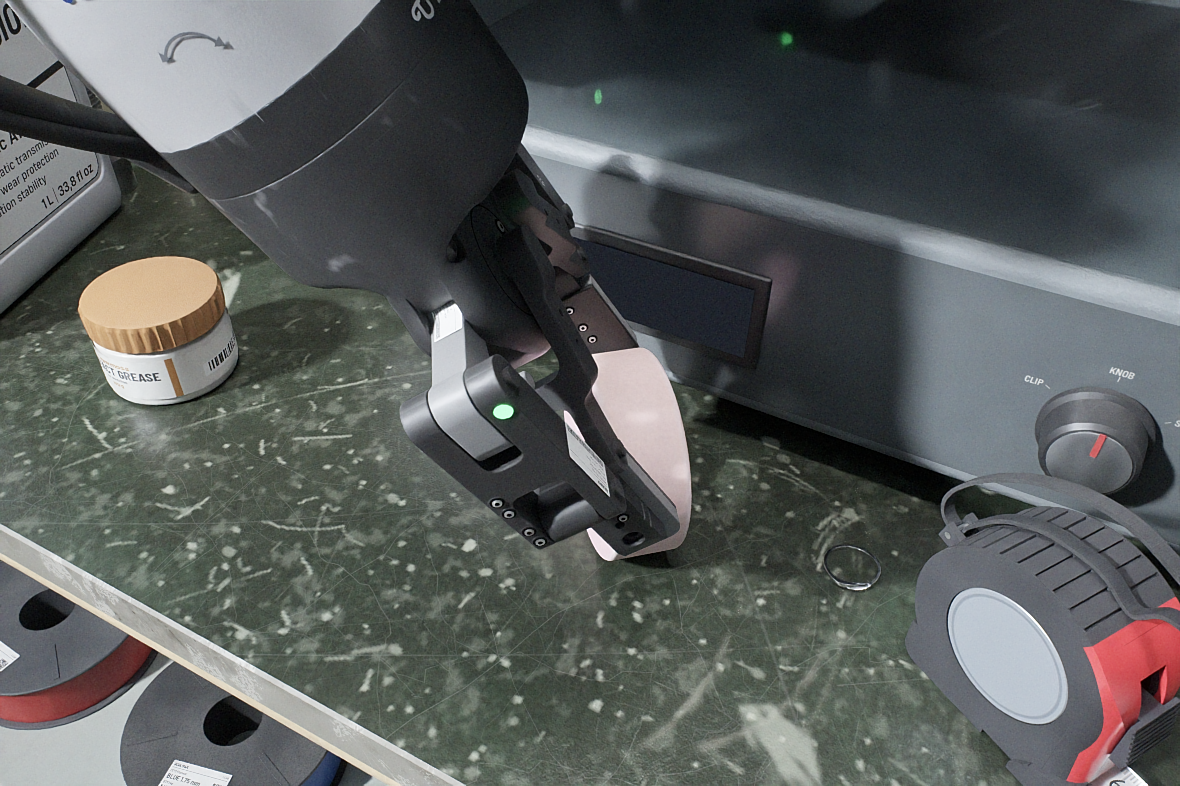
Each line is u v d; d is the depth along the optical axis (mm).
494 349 234
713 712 278
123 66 170
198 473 350
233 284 447
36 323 421
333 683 283
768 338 337
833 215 300
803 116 354
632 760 266
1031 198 308
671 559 323
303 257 205
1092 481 286
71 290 441
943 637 276
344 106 179
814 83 380
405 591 310
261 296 440
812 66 394
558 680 285
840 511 341
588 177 335
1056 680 241
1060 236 289
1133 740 234
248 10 164
